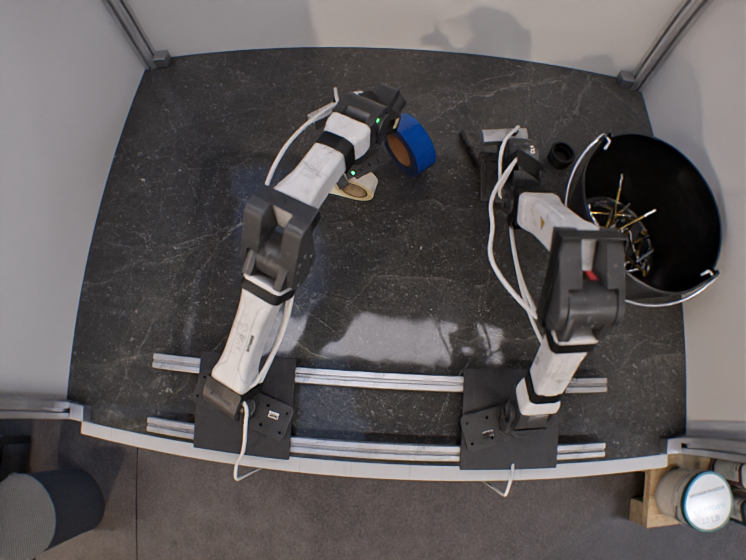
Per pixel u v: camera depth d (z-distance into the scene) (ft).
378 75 3.506
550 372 1.919
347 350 2.933
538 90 3.457
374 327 2.969
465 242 3.110
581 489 5.083
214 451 2.777
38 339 2.551
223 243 3.145
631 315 2.946
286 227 1.844
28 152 2.316
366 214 3.178
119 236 3.184
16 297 2.324
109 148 3.292
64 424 5.395
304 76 3.521
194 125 3.425
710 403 2.468
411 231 3.138
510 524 5.009
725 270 2.433
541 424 2.252
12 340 2.284
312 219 1.852
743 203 2.247
